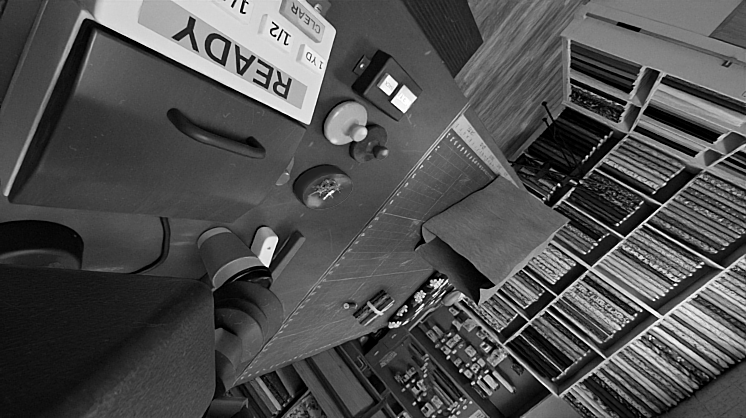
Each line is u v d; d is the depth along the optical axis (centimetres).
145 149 19.8
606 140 361.0
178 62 19.6
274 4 22.2
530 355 361.3
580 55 275.2
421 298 146.9
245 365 82.9
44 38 18.6
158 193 22.8
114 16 15.6
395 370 497.1
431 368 469.8
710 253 305.3
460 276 98.5
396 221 79.6
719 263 314.0
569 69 303.8
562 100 373.1
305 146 43.3
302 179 45.8
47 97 17.4
